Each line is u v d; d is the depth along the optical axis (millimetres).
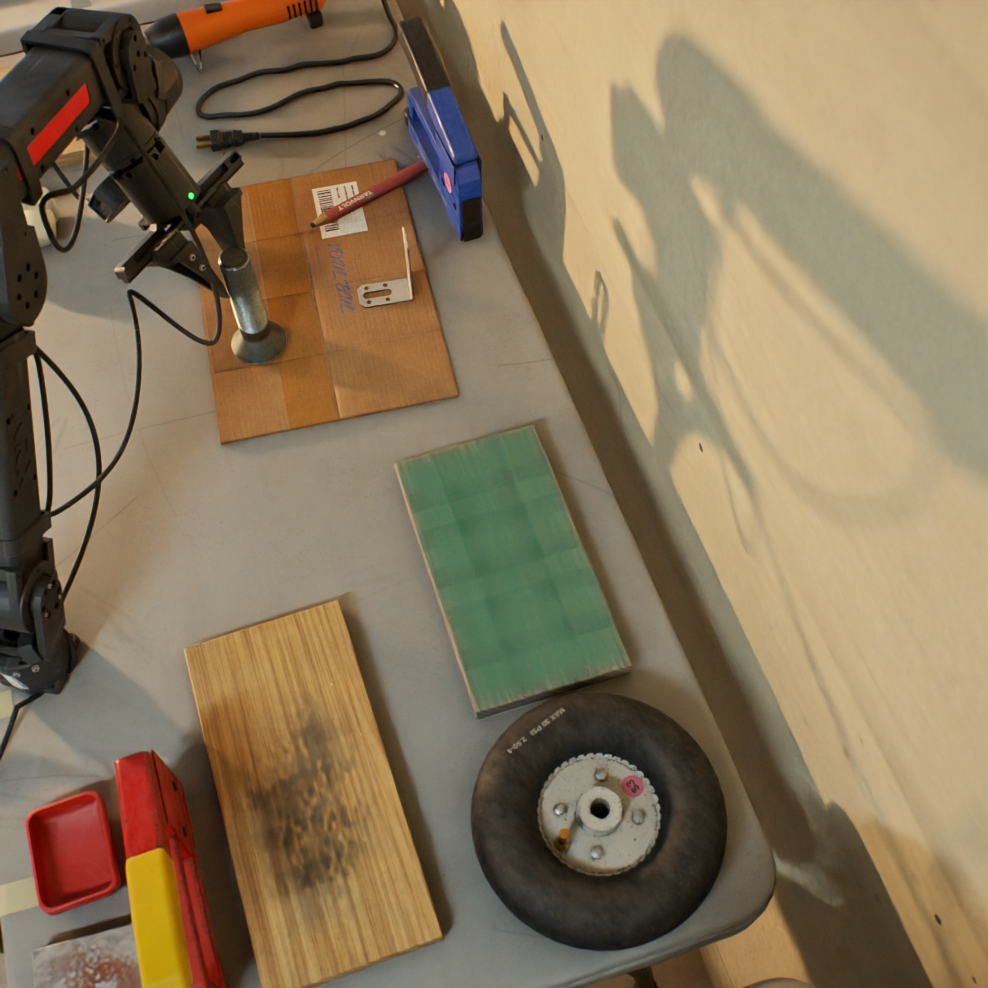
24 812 978
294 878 928
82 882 945
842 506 772
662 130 891
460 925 925
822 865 1012
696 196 863
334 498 1123
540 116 1201
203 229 1294
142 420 1173
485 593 1048
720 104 779
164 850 830
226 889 943
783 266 756
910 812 804
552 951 914
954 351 594
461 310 1234
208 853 958
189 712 1019
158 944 781
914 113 570
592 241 1149
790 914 1144
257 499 1124
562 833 894
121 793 861
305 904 918
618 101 966
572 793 941
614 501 1115
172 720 1015
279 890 923
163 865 819
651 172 938
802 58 658
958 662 681
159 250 1051
